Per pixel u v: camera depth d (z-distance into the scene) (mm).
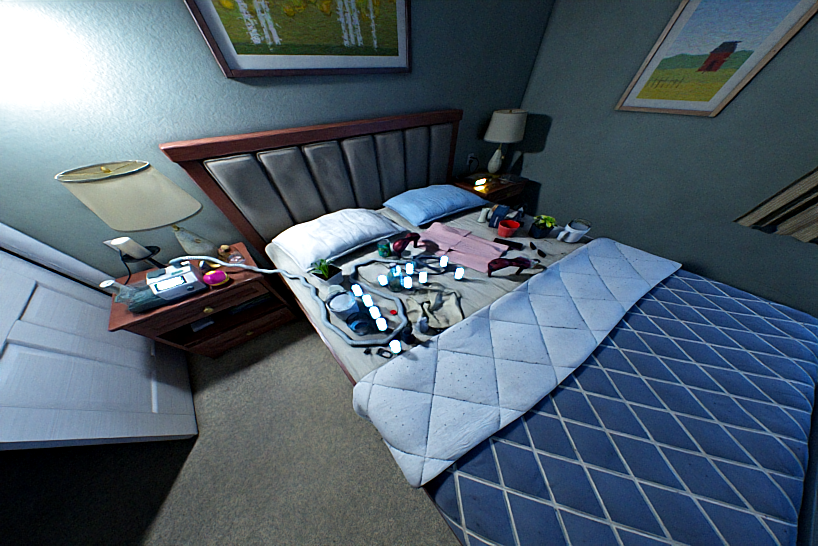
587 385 700
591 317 871
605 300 934
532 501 514
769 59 1073
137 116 844
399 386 693
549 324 854
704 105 1279
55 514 897
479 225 1441
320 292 1029
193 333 1234
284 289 1762
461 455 566
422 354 764
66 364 808
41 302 876
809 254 1313
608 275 1048
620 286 989
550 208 2278
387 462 1000
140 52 757
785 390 677
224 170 1011
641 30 1296
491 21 1331
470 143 1921
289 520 875
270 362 1354
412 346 820
